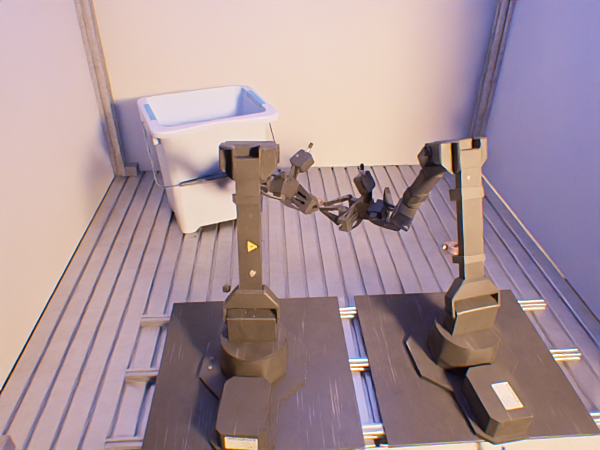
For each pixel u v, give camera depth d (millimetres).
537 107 1348
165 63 1518
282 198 1172
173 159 1241
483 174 1703
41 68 1161
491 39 1529
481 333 936
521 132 1438
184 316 1083
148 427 855
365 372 990
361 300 1130
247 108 1436
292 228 1423
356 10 1469
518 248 1348
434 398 909
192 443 830
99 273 1252
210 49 1504
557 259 1275
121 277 1233
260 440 797
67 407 927
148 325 1086
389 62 1562
